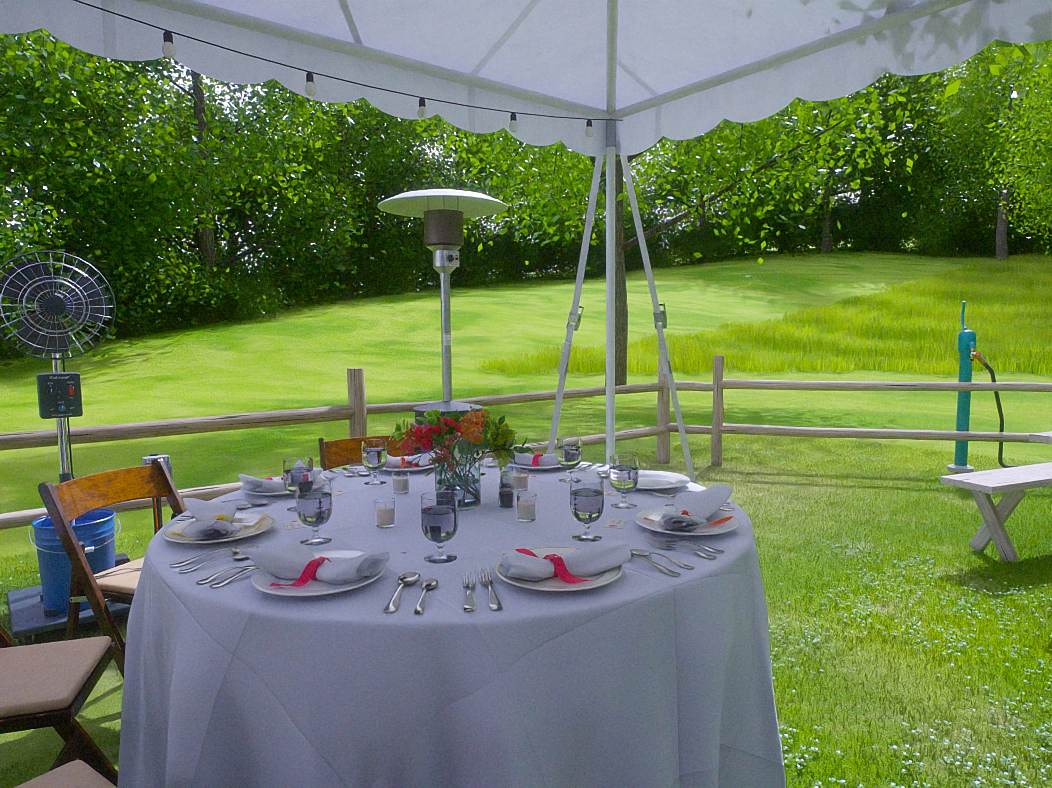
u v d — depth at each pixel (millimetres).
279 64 2806
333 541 1624
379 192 39870
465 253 43140
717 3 2924
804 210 46336
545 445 5583
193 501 1756
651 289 4237
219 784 1292
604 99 3809
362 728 1166
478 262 44081
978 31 2530
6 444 3411
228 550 1563
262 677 1228
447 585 1334
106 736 2152
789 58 3049
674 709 1336
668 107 3644
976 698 2343
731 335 22254
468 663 1166
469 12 2944
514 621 1183
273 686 1218
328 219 30552
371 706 1164
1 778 1971
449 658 1173
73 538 2169
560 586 1270
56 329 3053
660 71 3473
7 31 2265
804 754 2044
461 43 3121
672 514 1665
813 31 2944
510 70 3385
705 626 1366
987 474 3809
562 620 1205
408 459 2473
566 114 3760
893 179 47704
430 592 1299
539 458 2479
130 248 24197
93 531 2935
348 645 1176
